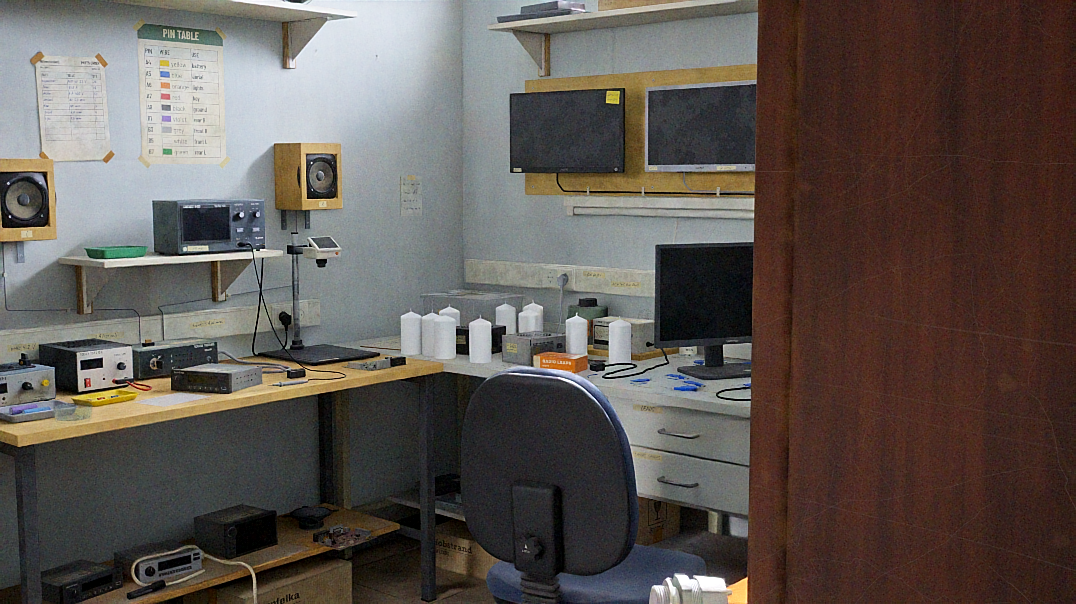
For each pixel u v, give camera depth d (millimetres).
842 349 282
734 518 3922
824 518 289
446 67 4508
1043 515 254
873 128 272
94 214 3472
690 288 3404
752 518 303
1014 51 250
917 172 266
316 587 3606
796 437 292
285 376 3492
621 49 4064
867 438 279
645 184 4024
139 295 3601
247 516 3574
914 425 271
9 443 2739
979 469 262
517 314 4490
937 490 269
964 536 266
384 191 4317
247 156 3859
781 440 295
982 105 255
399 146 4356
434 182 4504
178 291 3701
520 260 4456
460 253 4638
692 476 3180
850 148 276
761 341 296
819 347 286
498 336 3943
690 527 4043
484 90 4505
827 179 281
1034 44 247
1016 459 257
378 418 4374
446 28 4494
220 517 3569
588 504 2473
